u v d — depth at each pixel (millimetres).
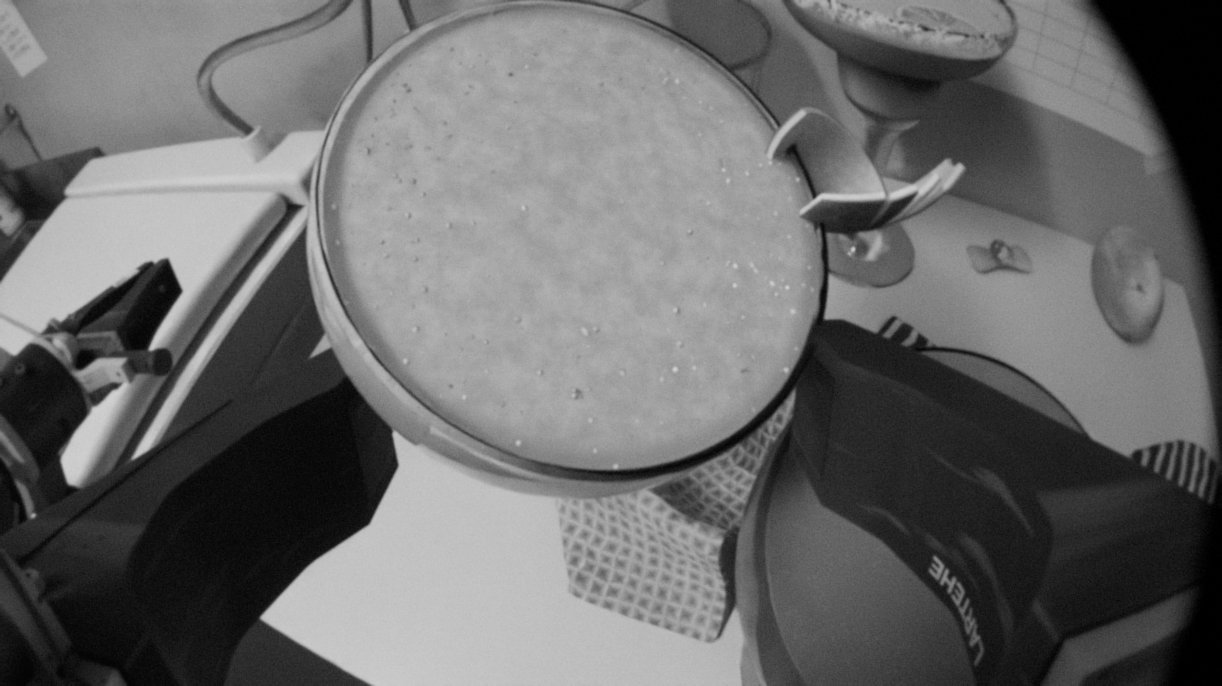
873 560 103
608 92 95
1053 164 268
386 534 303
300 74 495
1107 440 226
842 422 86
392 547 298
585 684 245
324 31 439
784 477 116
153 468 72
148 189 552
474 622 270
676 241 93
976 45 155
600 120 94
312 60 475
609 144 94
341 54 459
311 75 492
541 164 91
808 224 100
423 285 84
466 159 88
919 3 193
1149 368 234
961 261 307
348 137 85
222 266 427
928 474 71
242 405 89
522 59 93
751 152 100
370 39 306
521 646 260
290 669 574
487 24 93
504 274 87
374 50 445
